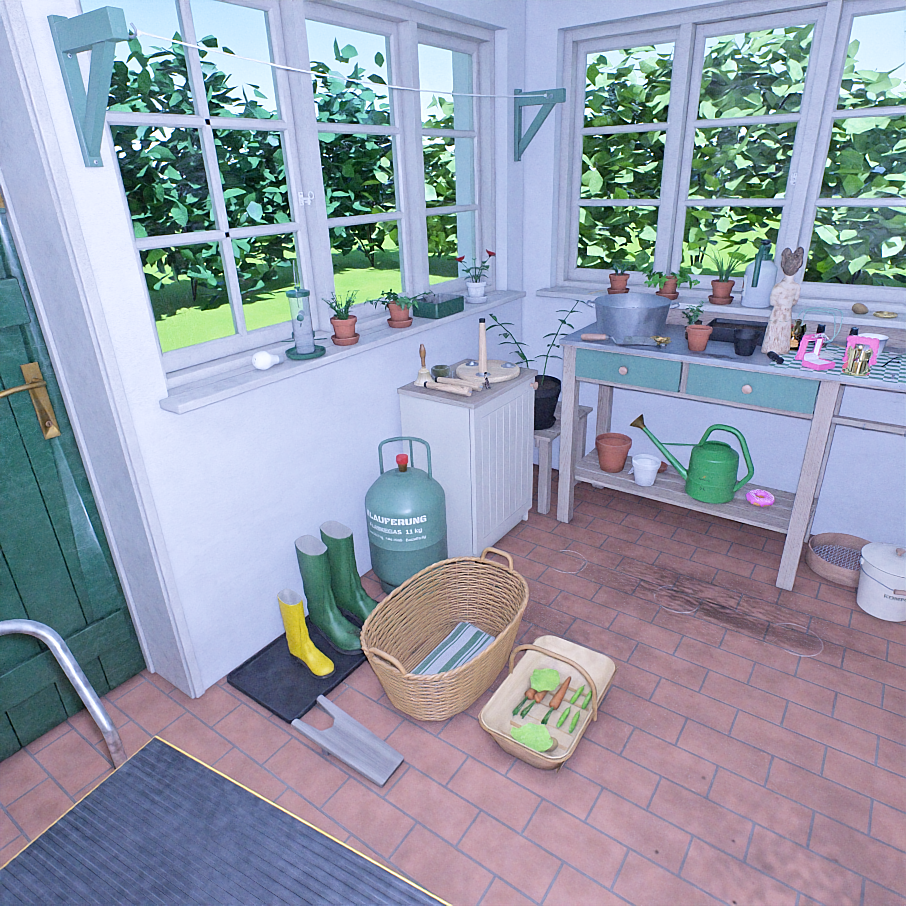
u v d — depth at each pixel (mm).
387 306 2285
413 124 2275
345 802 1594
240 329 1918
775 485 2684
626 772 1648
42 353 1592
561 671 1971
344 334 2069
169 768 968
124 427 1553
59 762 1730
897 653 2013
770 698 1860
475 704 1873
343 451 2248
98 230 1417
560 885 1393
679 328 2583
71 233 1363
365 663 2045
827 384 2004
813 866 1414
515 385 2418
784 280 2115
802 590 2322
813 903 1344
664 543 2639
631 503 2960
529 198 2867
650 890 1378
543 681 1916
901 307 2255
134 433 1578
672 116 2463
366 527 2451
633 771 1650
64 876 822
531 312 3073
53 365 1611
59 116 1308
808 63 2208
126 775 959
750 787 1597
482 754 1712
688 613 2223
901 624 2137
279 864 828
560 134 2740
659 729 1770
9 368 1539
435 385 2341
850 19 2099
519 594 2055
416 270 2504
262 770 1687
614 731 1769
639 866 1426
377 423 2370
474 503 2383
